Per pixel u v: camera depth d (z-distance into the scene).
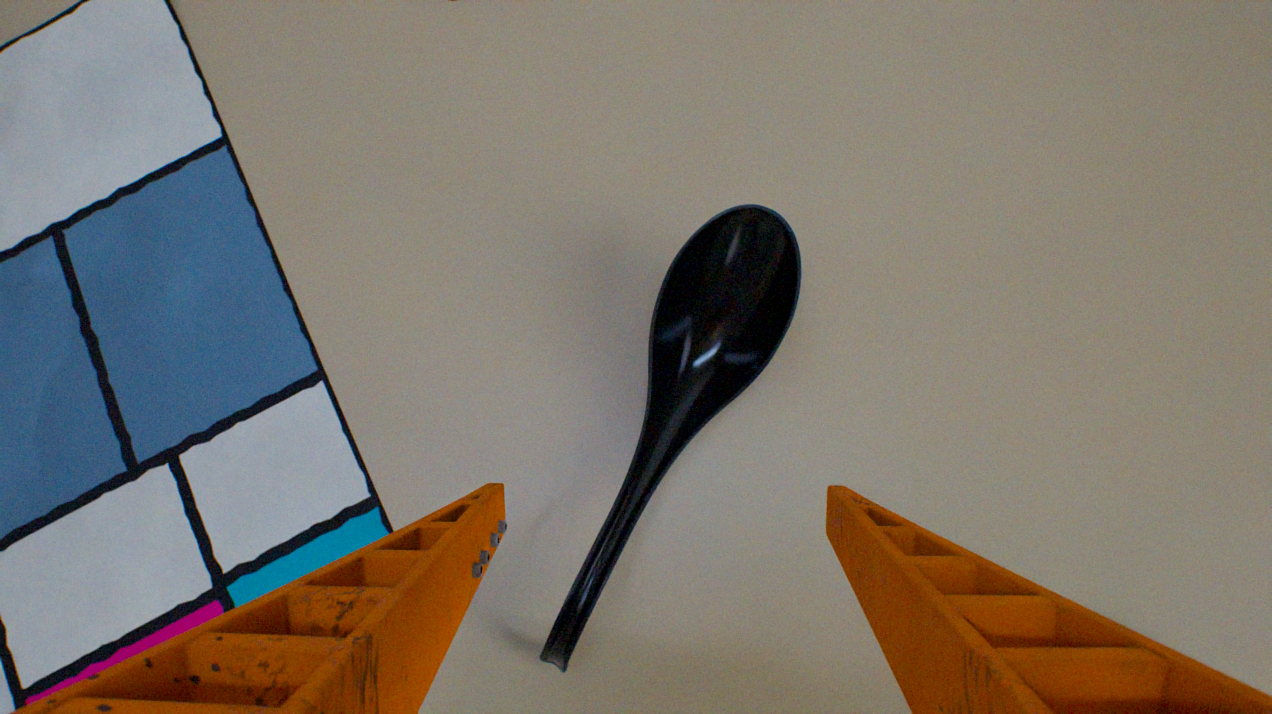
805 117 0.283
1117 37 0.284
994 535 0.245
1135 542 0.241
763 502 0.251
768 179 0.278
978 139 0.277
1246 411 0.249
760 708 0.237
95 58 0.308
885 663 0.237
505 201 0.282
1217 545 0.239
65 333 0.280
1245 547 0.239
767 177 0.278
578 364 0.266
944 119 0.280
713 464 0.255
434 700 0.243
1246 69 0.278
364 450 0.263
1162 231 0.265
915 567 0.115
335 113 0.295
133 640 0.252
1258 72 0.277
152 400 0.271
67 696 0.076
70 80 0.306
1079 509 0.245
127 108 0.301
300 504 0.259
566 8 0.300
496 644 0.246
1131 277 0.262
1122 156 0.272
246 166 0.292
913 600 0.108
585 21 0.298
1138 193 0.269
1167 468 0.246
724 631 0.243
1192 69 0.279
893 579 0.118
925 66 0.285
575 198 0.281
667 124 0.286
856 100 0.284
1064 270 0.264
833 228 0.272
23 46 0.311
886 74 0.285
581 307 0.271
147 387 0.273
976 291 0.264
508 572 0.251
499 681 0.243
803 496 0.251
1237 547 0.239
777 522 0.250
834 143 0.280
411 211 0.283
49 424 0.272
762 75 0.288
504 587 0.250
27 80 0.308
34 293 0.284
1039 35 0.286
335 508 0.258
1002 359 0.258
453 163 0.287
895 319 0.263
